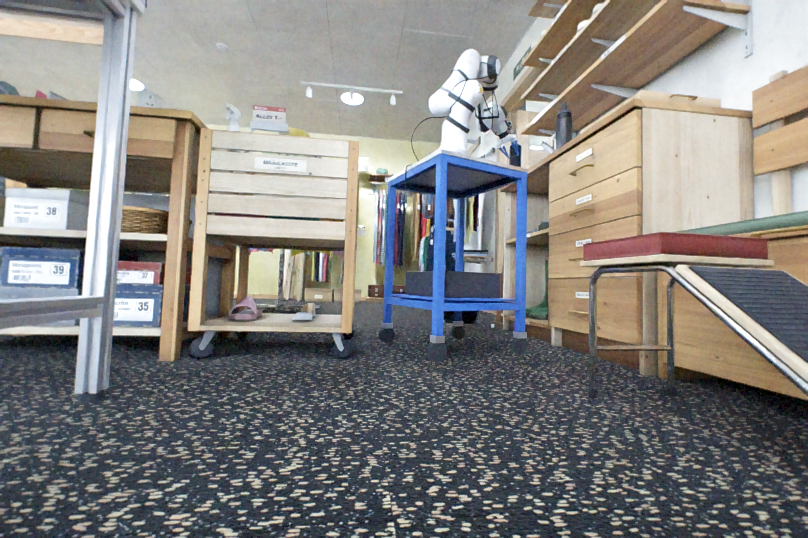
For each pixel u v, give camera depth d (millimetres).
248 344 1509
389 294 1654
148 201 1672
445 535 393
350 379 1014
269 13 3038
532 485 498
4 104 1127
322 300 4795
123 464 520
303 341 1627
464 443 625
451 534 395
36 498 436
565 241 1607
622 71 1679
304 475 506
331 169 1272
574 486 499
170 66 3845
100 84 795
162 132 1179
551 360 1371
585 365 1299
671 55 1555
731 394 982
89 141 1149
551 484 502
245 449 578
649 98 1250
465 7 2905
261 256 5255
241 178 1231
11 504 423
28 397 787
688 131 1238
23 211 1173
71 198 1199
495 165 1424
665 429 717
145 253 1659
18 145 1121
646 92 1250
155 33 3331
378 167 5548
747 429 730
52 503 427
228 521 405
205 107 4746
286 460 546
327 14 3033
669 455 603
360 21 3097
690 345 1045
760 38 1278
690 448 633
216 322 1284
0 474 485
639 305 1185
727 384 1090
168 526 394
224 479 489
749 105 1306
